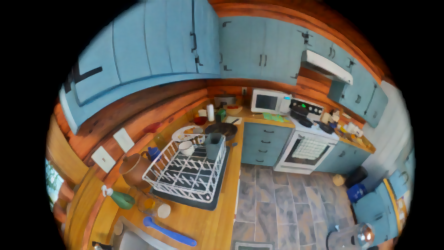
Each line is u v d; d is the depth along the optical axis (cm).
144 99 40.0
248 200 124.5
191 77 41.5
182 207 34.3
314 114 116.6
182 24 14.3
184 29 17.4
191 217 31.8
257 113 103.7
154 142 54.7
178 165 46.8
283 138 109.1
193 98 96.6
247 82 112.2
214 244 25.8
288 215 106.7
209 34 35.9
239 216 110.0
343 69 36.5
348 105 67.0
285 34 38.9
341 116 103.8
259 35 47.0
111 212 24.2
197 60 38.1
